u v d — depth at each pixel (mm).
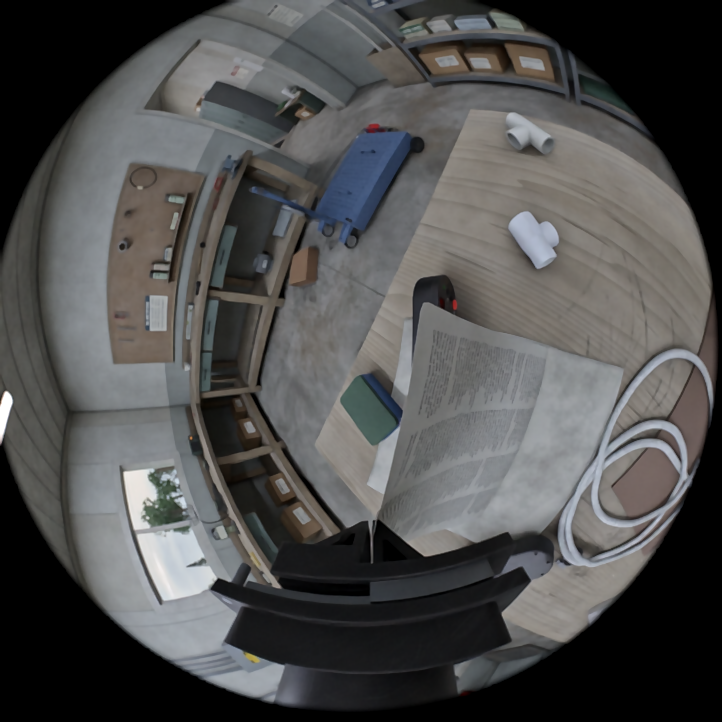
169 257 1456
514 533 163
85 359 1114
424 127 1012
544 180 143
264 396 2532
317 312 1781
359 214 1231
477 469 148
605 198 87
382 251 1333
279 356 2229
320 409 1771
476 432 136
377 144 1102
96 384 1305
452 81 724
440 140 957
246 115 1890
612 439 102
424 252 272
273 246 2022
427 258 270
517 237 168
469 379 121
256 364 2338
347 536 78
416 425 90
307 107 1847
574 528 103
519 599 105
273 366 2331
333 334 1650
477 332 118
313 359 1821
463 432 129
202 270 1541
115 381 1530
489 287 217
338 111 1654
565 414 152
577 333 146
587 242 124
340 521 1646
